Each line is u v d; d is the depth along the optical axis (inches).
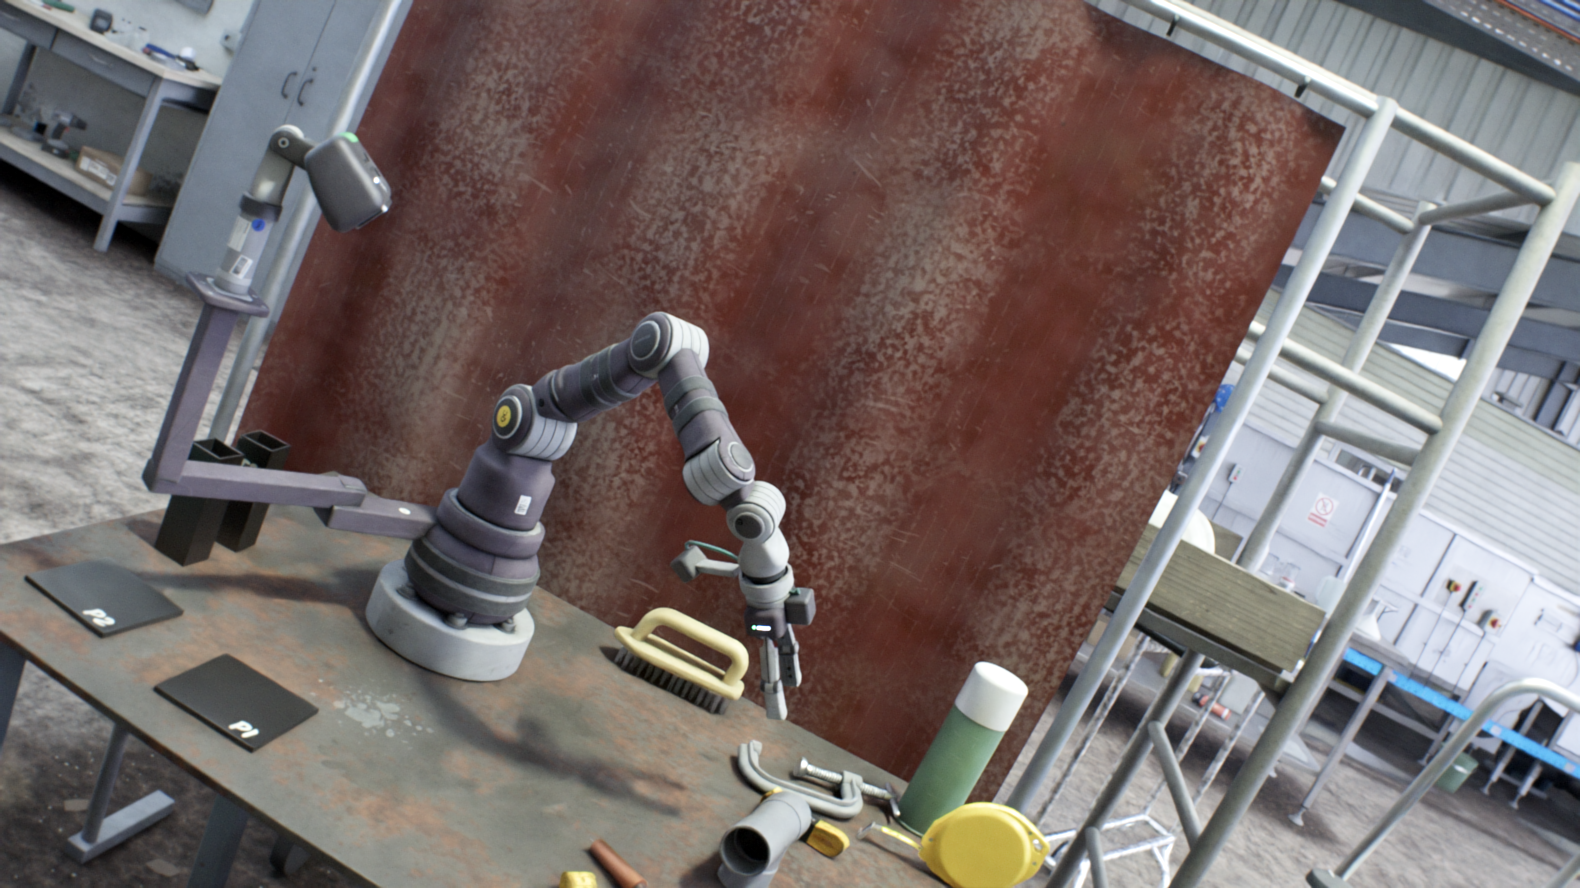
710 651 59.28
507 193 58.97
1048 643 55.92
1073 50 53.43
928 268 55.26
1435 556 288.07
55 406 128.05
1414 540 288.83
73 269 178.24
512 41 58.29
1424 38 370.13
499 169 58.96
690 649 59.67
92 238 199.99
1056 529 55.21
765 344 57.49
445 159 59.50
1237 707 208.85
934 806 49.20
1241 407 52.89
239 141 194.45
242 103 193.77
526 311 59.82
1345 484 291.18
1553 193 59.06
